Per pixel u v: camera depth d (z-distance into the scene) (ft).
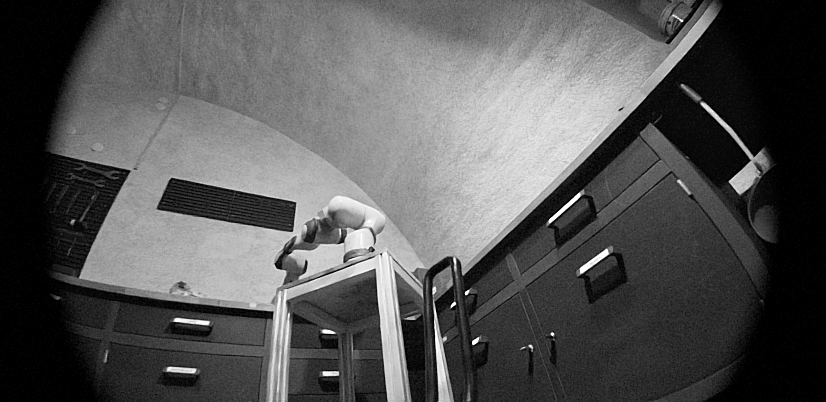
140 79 8.437
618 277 2.502
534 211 3.377
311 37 8.021
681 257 2.094
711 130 2.822
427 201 8.515
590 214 2.854
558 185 3.120
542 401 2.880
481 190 7.260
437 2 6.562
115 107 7.718
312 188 9.145
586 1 5.160
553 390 2.807
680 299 2.042
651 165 2.414
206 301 3.917
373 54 7.771
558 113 5.690
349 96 8.655
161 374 3.252
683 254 2.085
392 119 8.342
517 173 6.480
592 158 2.888
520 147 6.361
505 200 6.791
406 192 8.957
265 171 8.772
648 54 4.450
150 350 3.345
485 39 6.374
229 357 3.723
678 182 2.183
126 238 5.947
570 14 5.204
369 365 4.456
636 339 2.260
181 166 7.625
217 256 6.672
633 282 2.381
